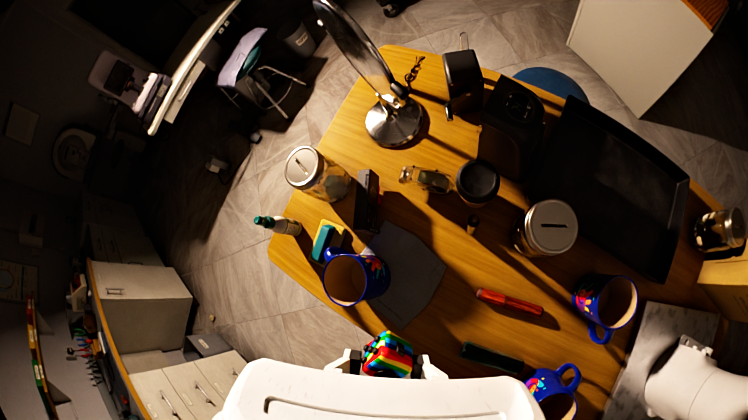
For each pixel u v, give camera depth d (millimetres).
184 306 1416
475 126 480
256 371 136
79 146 1402
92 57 1191
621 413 273
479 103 453
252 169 1604
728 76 700
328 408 119
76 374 477
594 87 1104
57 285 746
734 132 692
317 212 536
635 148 371
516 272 413
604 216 379
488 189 349
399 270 467
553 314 380
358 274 477
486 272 427
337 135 559
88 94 1357
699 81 842
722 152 745
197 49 920
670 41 518
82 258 1092
